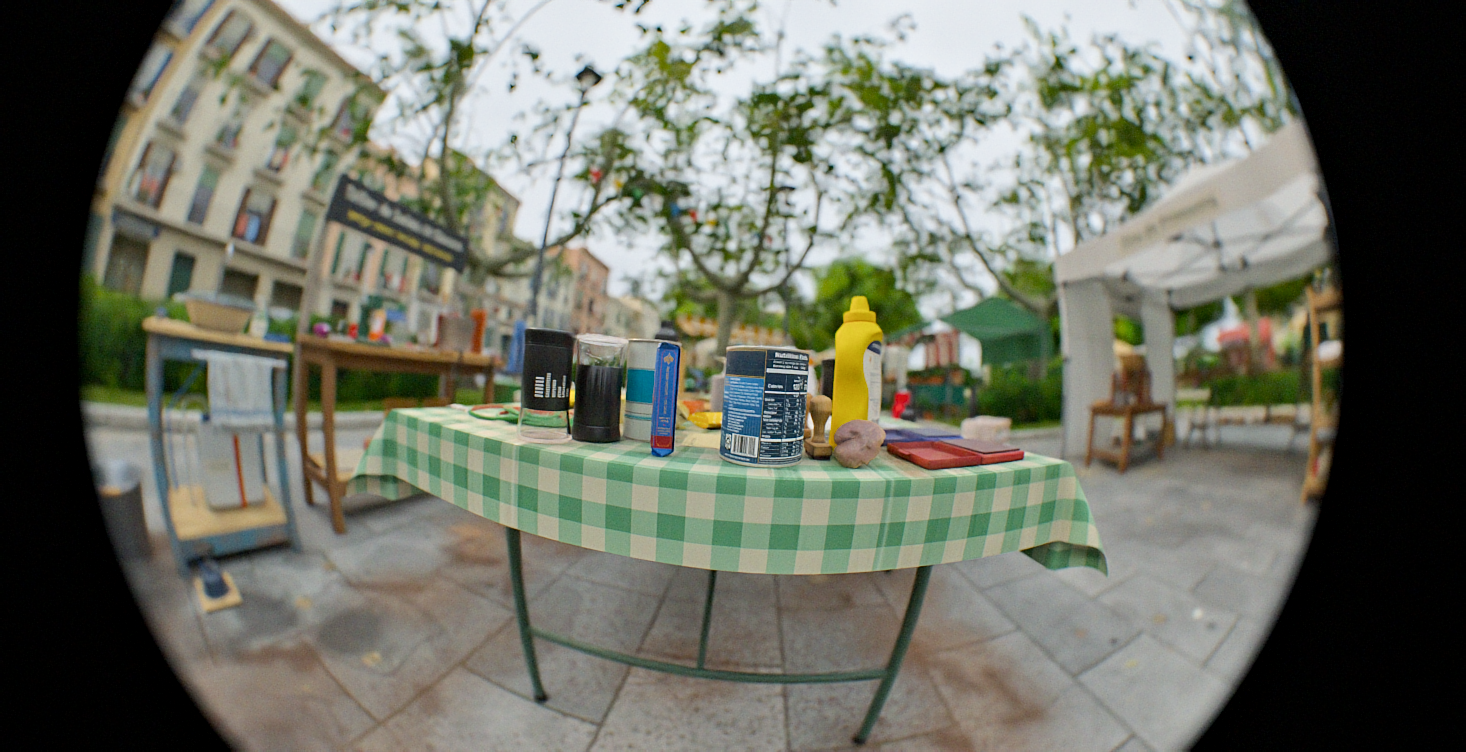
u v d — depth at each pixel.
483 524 1.295
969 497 0.244
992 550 0.229
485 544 1.128
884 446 0.415
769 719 0.474
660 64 3.836
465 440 0.309
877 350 0.391
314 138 3.227
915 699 0.452
